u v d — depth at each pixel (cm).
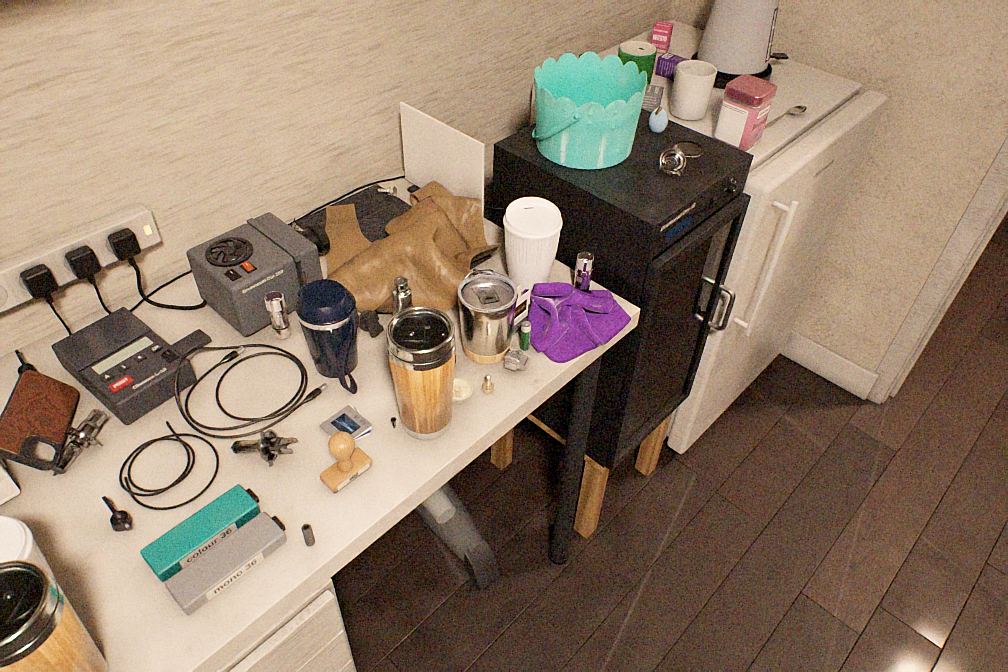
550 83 126.6
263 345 109.0
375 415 100.4
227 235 111.6
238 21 107.7
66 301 109.6
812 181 150.9
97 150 102.0
